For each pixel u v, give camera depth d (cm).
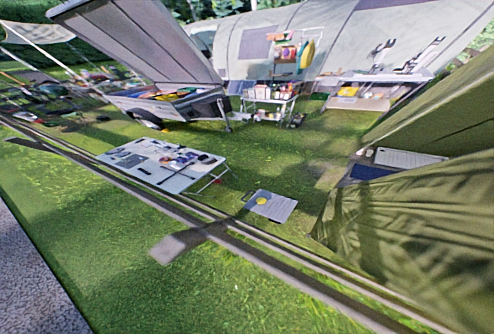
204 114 200.3
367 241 54.4
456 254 31.5
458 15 203.6
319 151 184.9
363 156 170.8
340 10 254.6
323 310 73.2
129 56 202.7
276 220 98.6
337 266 76.6
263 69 366.3
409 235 42.7
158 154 102.4
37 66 618.3
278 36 239.5
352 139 200.6
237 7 3069.7
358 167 156.8
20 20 546.8
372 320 32.5
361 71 212.6
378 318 34.6
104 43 185.4
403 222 47.4
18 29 237.0
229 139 225.5
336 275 57.7
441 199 42.0
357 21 247.7
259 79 395.6
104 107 424.9
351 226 69.1
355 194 89.4
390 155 167.8
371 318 33.3
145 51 180.2
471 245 30.6
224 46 364.5
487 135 121.3
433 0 209.8
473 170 40.1
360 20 245.8
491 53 73.5
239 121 276.0
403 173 64.5
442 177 46.5
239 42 345.5
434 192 45.1
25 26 234.3
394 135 156.9
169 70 214.0
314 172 156.6
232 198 137.8
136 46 174.3
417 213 45.3
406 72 168.9
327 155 177.5
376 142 177.3
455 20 206.5
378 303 75.2
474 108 106.3
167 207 63.3
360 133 211.2
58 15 148.4
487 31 411.8
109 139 256.5
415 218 44.8
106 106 432.0
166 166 92.8
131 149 112.8
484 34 410.4
